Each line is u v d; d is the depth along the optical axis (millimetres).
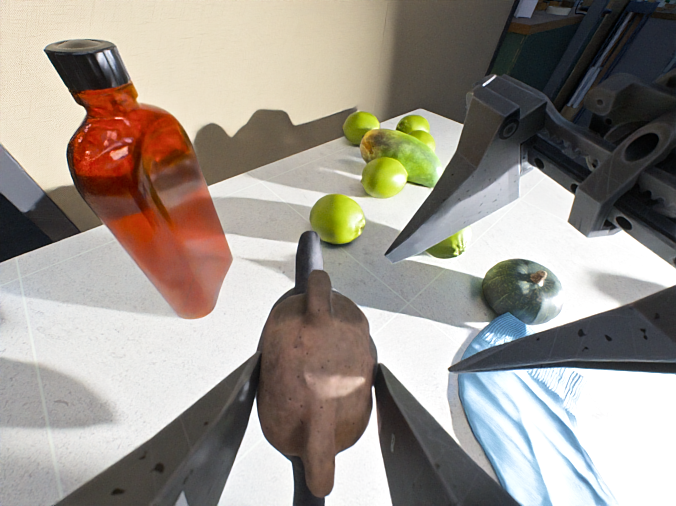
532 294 252
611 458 207
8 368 230
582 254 357
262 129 615
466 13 888
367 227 373
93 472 188
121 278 297
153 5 386
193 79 469
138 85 424
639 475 201
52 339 248
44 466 188
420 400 228
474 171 117
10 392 218
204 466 55
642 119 89
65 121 390
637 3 1725
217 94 509
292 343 78
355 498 185
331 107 718
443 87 1048
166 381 229
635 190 92
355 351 80
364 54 694
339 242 324
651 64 2010
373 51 709
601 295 313
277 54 544
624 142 84
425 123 494
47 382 224
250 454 198
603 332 77
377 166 382
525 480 192
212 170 587
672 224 85
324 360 75
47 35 337
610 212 98
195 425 56
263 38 509
